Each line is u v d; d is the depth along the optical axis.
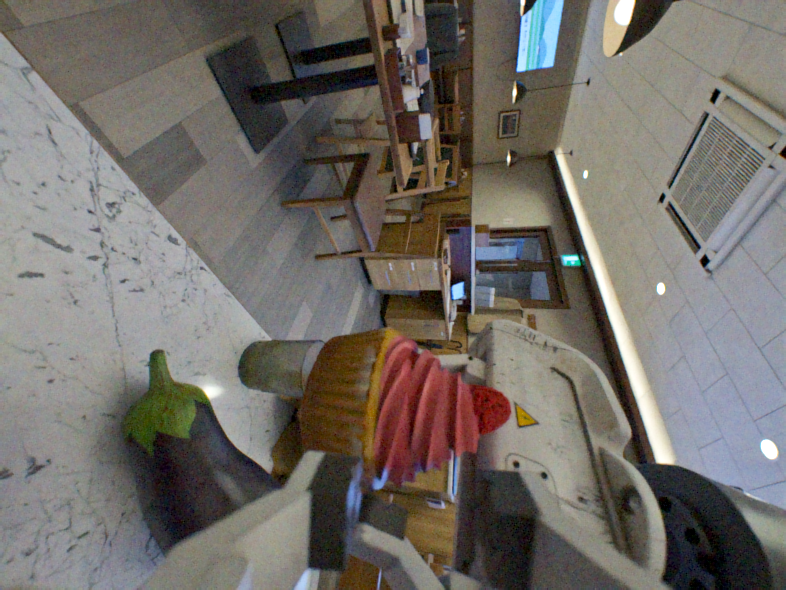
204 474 0.272
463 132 6.025
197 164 1.170
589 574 0.053
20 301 0.213
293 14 1.769
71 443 0.241
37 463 0.223
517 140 6.094
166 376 0.275
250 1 1.433
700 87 2.241
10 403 0.209
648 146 2.910
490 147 6.284
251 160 1.451
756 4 1.798
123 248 0.275
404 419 0.110
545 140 6.005
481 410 0.121
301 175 1.868
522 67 5.152
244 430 0.424
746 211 1.824
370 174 1.752
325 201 1.597
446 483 2.513
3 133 0.205
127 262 0.279
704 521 0.134
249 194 1.441
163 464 0.257
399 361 0.118
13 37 0.703
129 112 0.939
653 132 2.831
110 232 0.266
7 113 0.206
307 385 0.117
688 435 2.326
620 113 3.485
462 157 6.392
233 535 0.054
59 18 0.780
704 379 2.171
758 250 1.768
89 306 0.252
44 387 0.226
